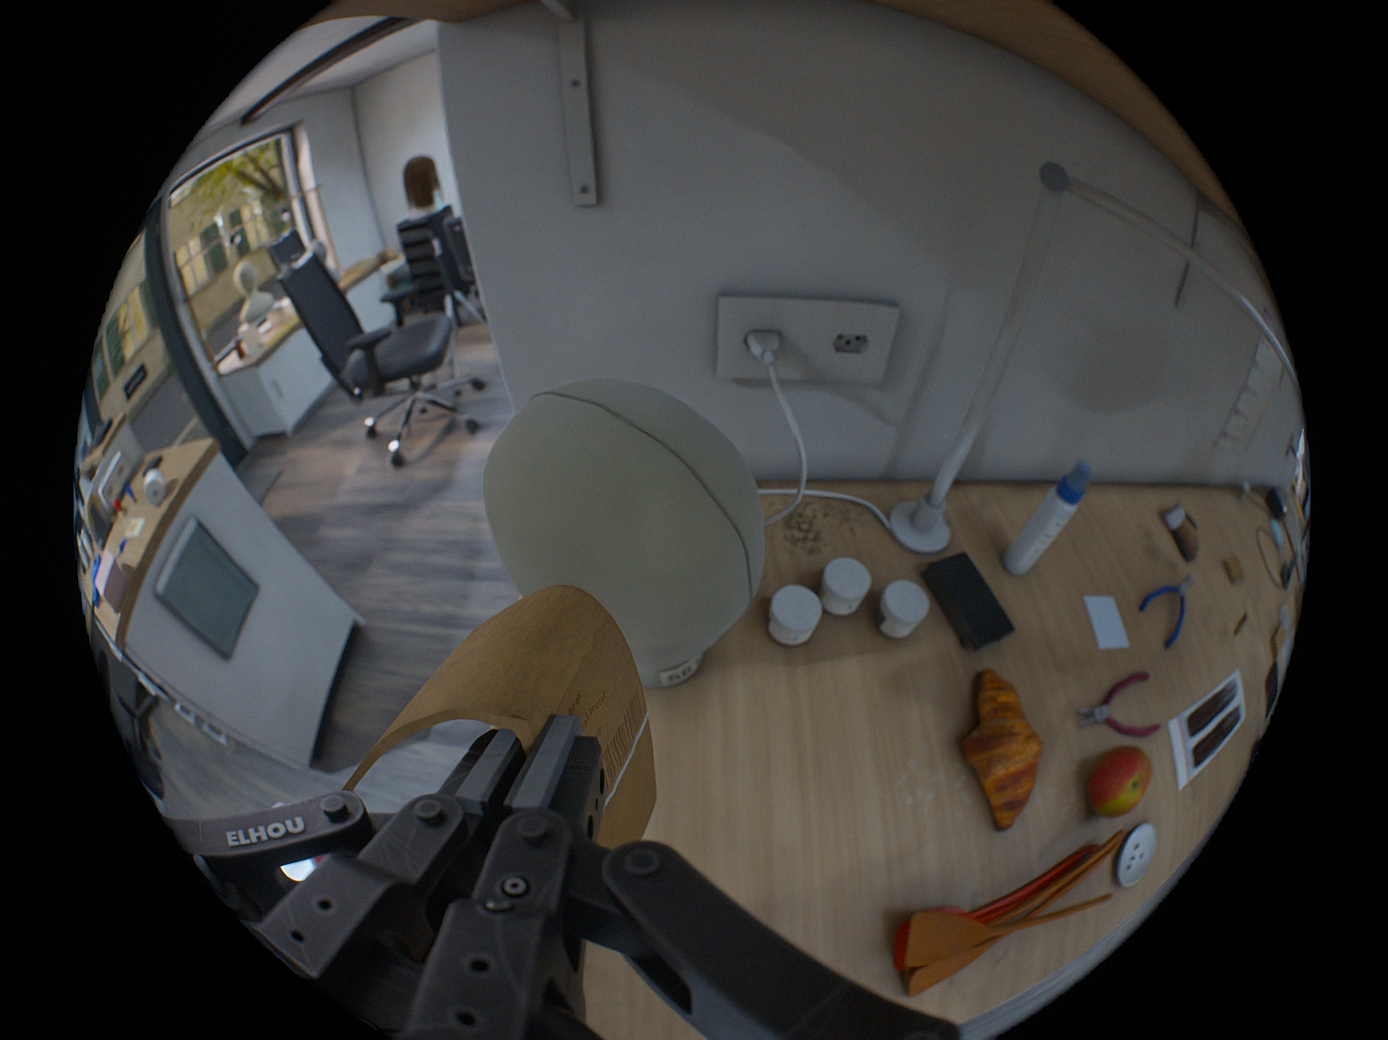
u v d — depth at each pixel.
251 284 1.699
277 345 1.944
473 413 2.222
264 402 1.969
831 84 0.246
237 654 0.750
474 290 3.595
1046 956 0.156
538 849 0.054
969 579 0.429
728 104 0.265
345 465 1.975
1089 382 0.435
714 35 0.220
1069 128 0.220
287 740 0.863
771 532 0.511
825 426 0.508
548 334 0.420
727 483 0.225
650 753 0.175
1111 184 0.247
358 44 1.053
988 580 0.455
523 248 0.353
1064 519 0.376
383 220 3.188
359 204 2.857
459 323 2.286
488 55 0.216
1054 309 0.372
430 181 1.628
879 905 0.246
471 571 1.542
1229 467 0.521
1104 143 0.214
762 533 0.254
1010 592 0.441
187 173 0.749
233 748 0.929
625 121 0.275
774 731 0.359
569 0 0.175
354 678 1.220
